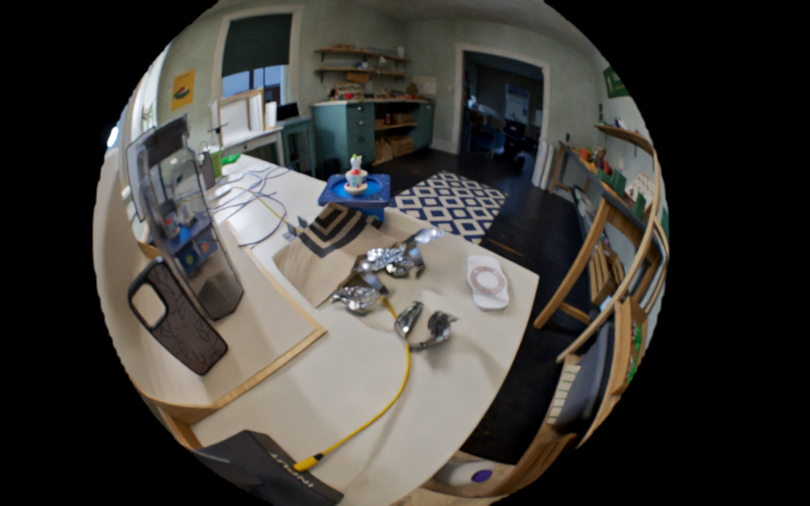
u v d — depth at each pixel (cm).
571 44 71.3
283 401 16.6
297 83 201.5
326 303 28.3
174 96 86.5
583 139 181.0
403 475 10.0
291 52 167.4
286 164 210.0
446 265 34.2
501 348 21.9
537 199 232.0
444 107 322.2
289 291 29.5
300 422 14.9
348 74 237.0
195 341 14.9
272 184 60.1
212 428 9.7
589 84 110.7
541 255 146.2
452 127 334.3
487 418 60.3
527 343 89.0
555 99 183.2
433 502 11.4
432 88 313.5
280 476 6.0
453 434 13.9
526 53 165.4
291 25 138.2
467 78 481.2
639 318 23.9
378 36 238.3
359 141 243.0
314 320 25.5
